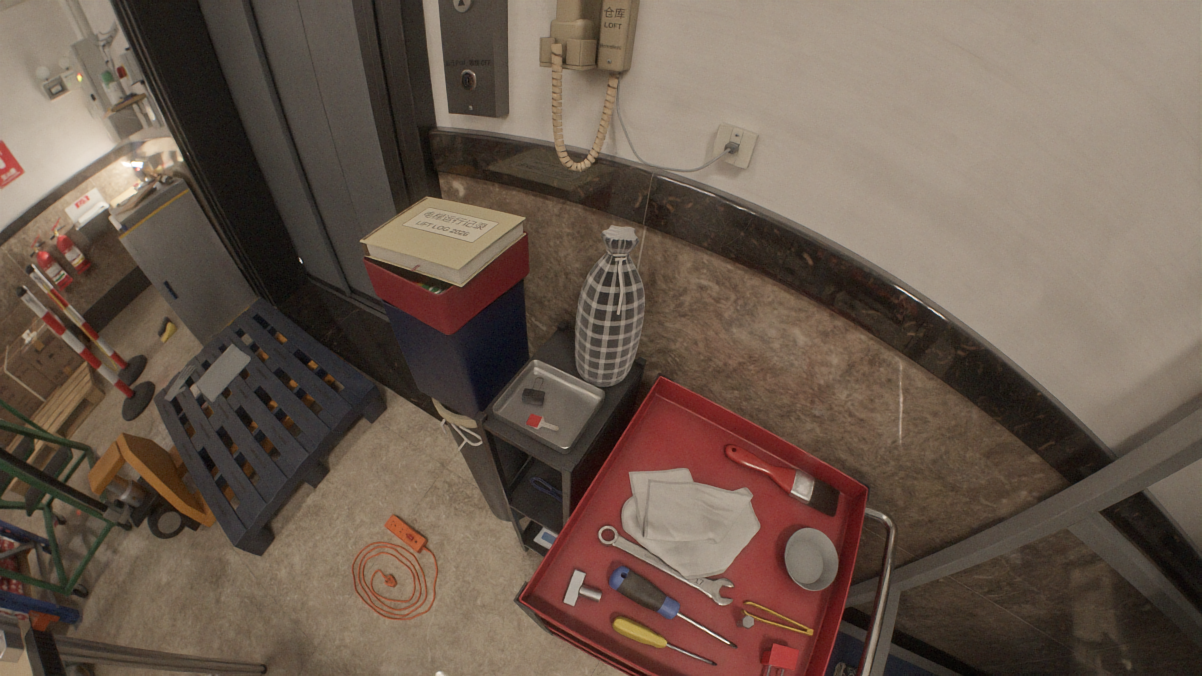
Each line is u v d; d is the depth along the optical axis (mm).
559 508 882
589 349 556
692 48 290
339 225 1351
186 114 736
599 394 622
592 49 301
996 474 448
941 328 361
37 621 527
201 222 1226
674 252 503
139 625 813
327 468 1264
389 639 1036
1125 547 294
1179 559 254
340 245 1474
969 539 524
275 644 943
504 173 503
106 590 823
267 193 1300
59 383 1101
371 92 454
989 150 214
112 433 1173
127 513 816
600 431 604
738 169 385
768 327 520
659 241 501
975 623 747
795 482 606
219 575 1006
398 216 482
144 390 1286
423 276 552
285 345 1381
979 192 249
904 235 335
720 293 519
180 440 1077
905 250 347
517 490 892
